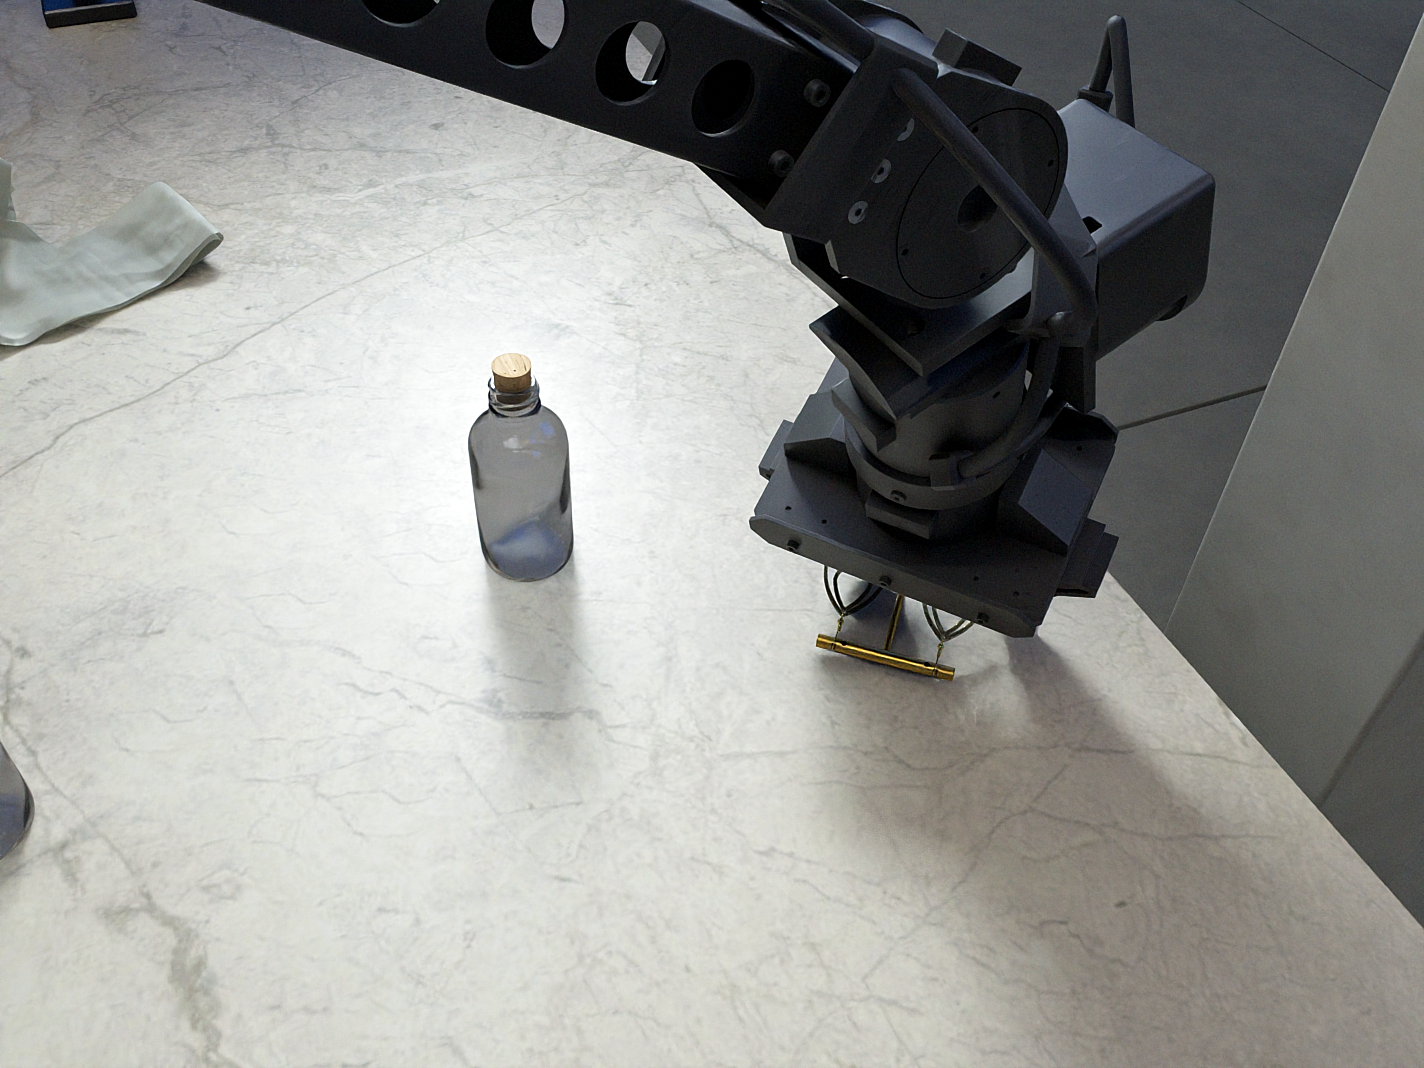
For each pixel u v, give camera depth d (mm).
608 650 526
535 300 697
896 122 298
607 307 694
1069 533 463
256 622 530
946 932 442
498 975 426
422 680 512
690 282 714
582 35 265
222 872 449
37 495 579
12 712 495
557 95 270
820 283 403
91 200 754
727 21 281
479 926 438
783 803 476
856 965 432
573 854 459
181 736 489
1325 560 666
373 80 871
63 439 606
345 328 674
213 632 526
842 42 275
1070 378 429
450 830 464
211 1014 414
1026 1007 424
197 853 454
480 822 467
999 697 515
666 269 722
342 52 899
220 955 428
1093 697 516
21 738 486
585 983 425
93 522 568
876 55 280
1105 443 489
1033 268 373
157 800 469
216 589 542
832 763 490
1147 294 409
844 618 542
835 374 519
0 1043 405
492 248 731
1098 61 470
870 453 443
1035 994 427
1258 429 686
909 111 297
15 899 440
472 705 504
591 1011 418
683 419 630
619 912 443
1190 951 440
